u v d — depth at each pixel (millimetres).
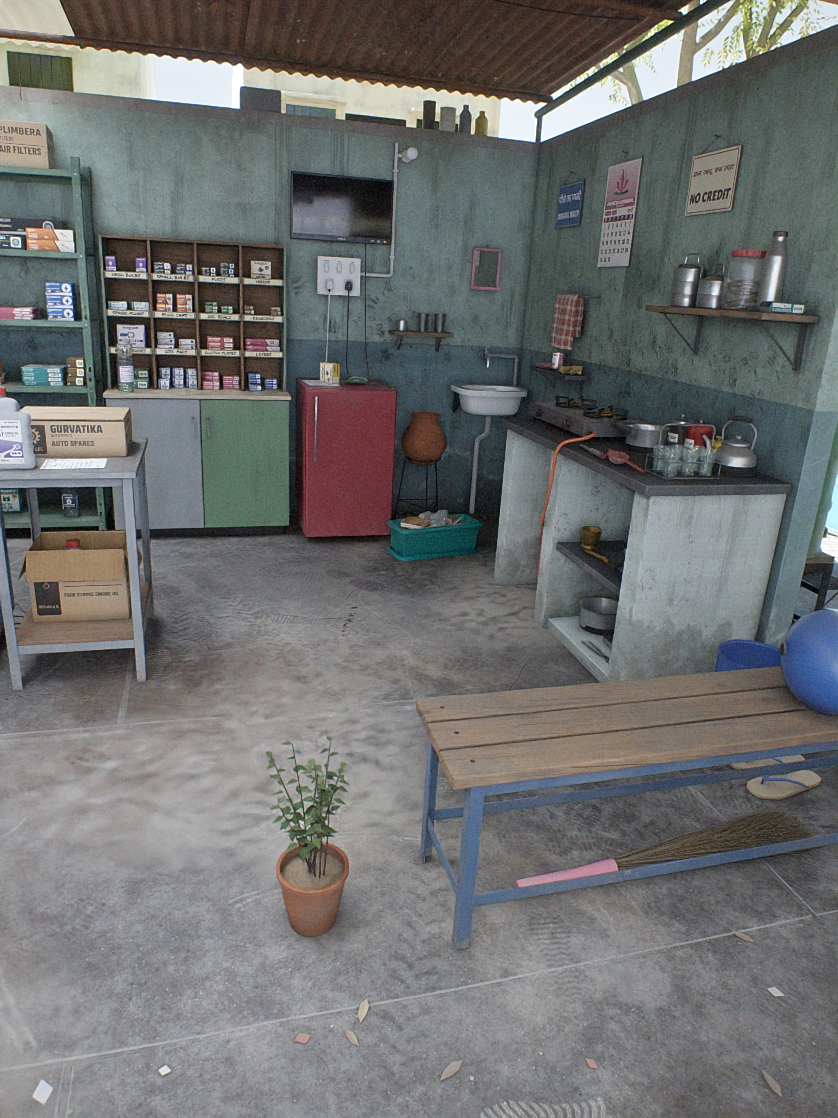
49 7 3256
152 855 1853
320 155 4061
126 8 3303
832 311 2346
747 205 2695
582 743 1613
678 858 1902
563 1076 1370
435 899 1770
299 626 3161
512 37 3475
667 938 1692
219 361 4264
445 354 4597
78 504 4310
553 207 4194
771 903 1808
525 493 3597
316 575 3730
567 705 1762
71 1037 1387
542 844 1971
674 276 2855
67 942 1590
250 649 2937
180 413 3915
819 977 1606
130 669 2739
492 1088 1344
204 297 4135
